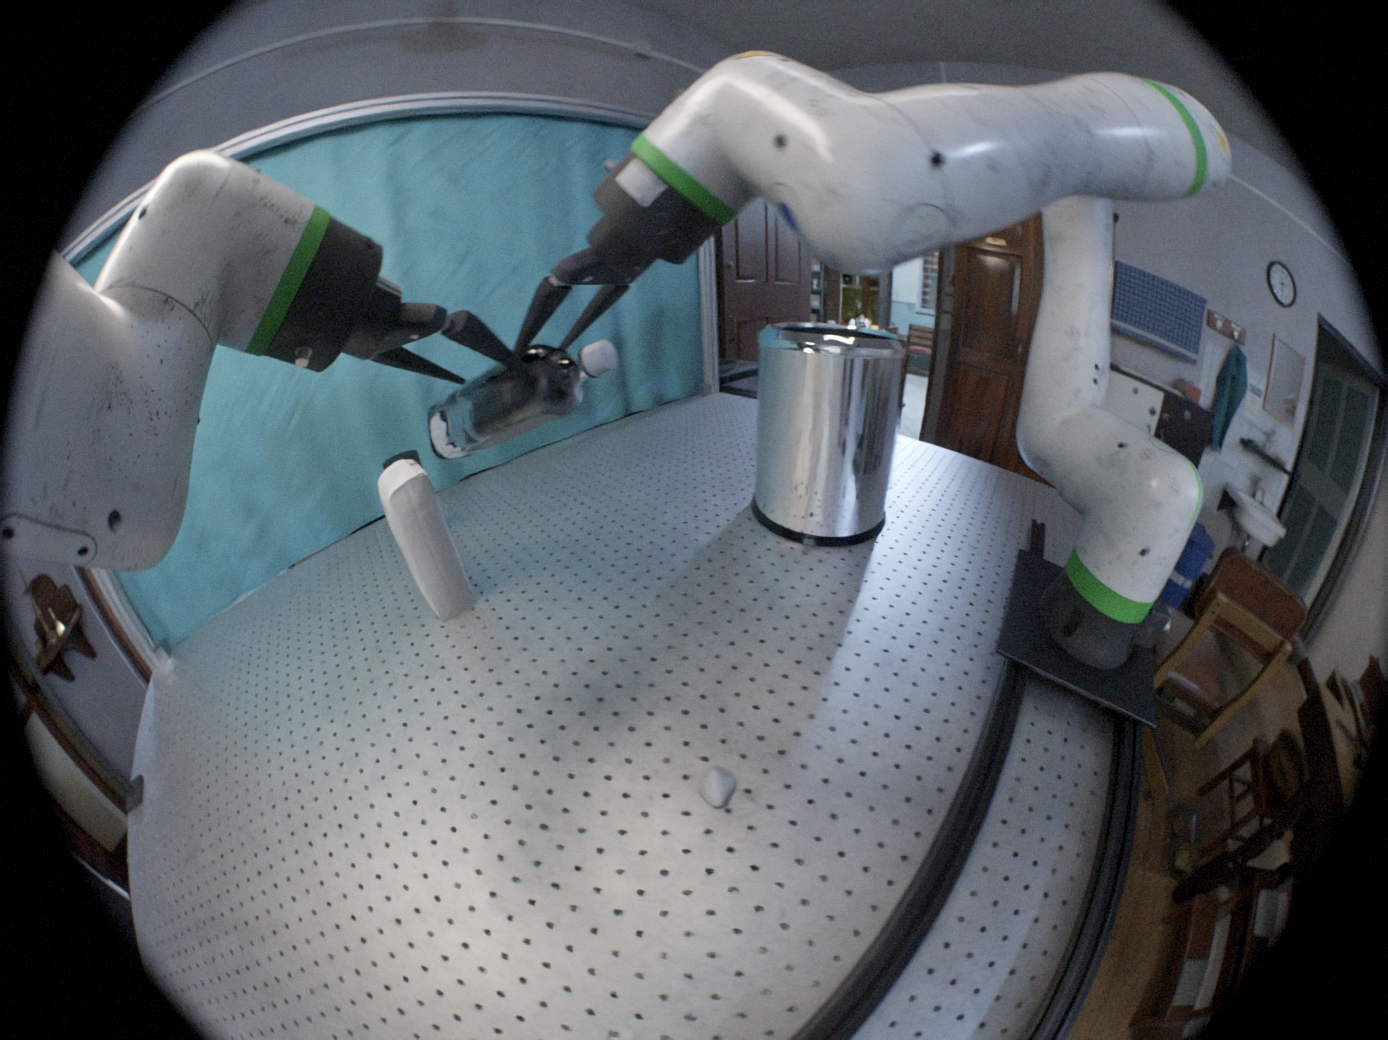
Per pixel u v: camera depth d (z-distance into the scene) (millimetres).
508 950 182
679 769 334
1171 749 721
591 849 268
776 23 1010
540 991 156
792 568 572
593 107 649
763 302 2246
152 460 56
